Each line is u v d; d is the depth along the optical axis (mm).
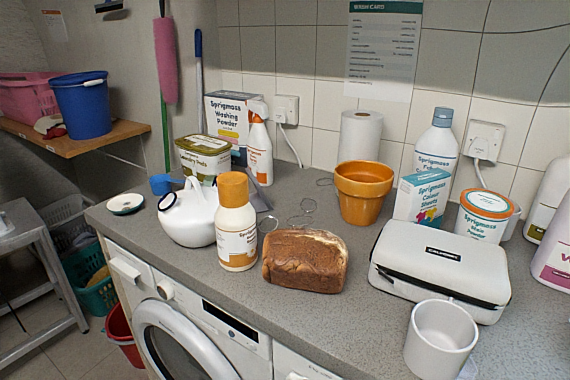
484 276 480
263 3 977
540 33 638
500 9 654
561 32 627
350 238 729
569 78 641
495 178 788
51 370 1357
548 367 444
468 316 430
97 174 2150
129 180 1910
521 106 696
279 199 897
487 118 750
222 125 1088
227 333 690
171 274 672
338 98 956
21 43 1894
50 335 1381
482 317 482
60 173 2282
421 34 766
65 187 2340
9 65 1872
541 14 630
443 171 693
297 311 544
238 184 560
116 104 1684
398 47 808
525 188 752
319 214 823
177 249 700
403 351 460
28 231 1205
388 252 547
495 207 596
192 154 964
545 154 703
